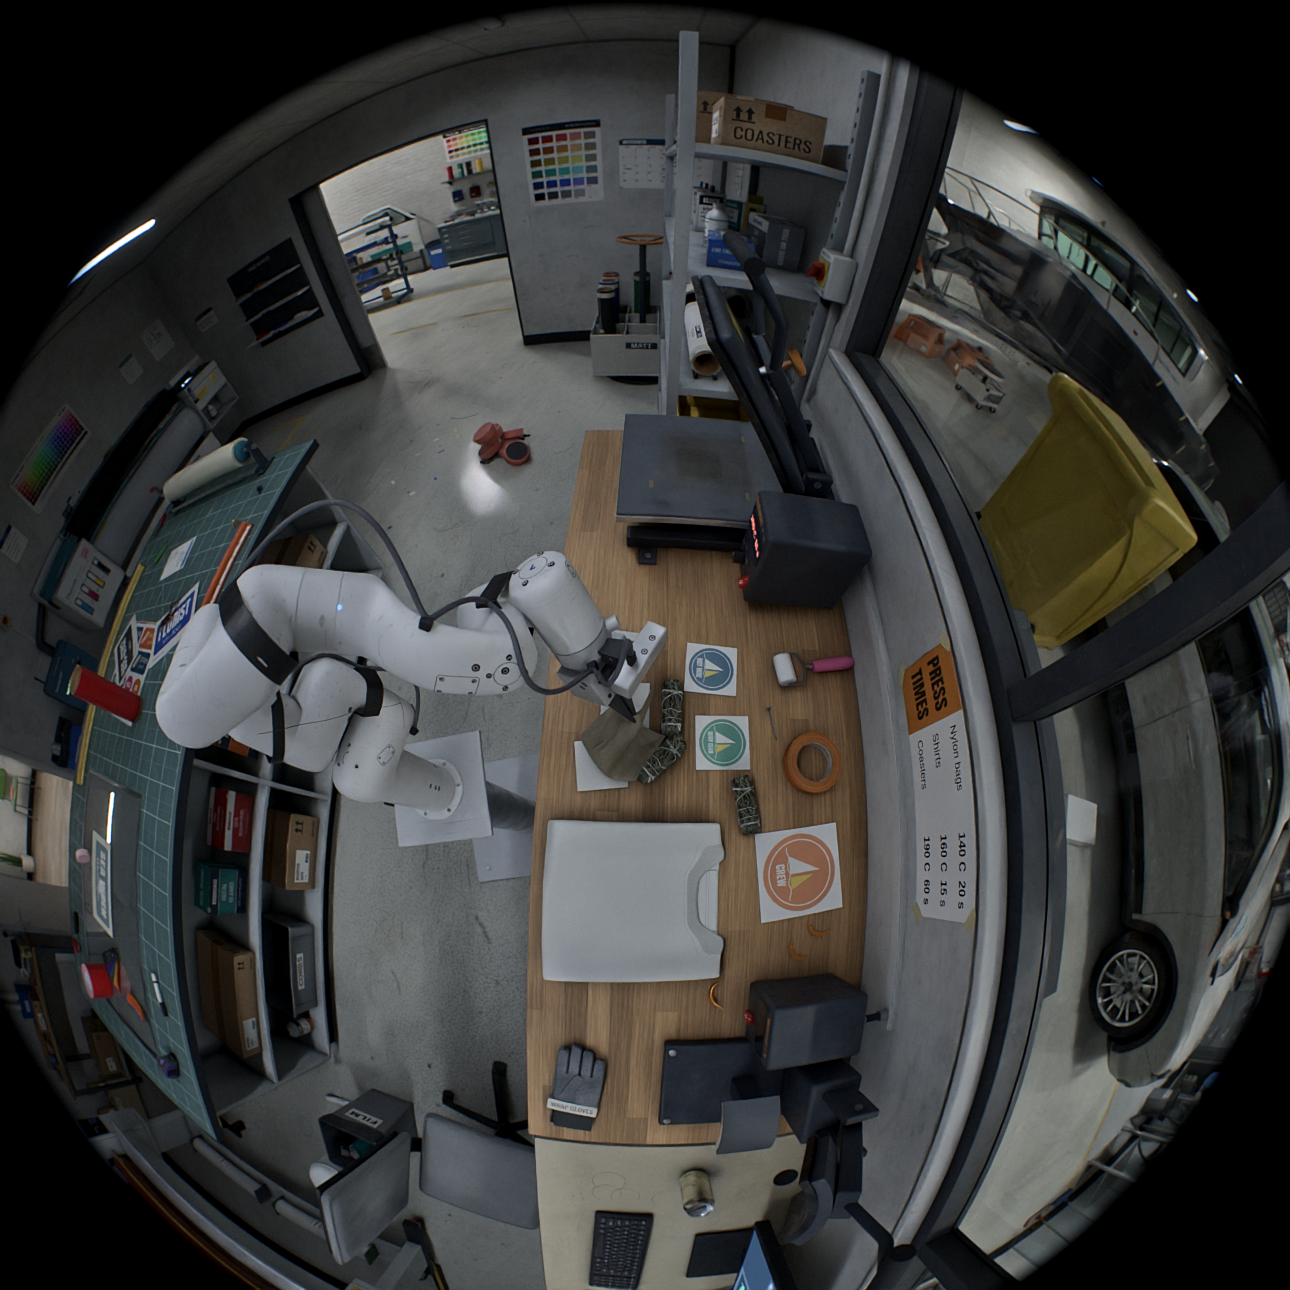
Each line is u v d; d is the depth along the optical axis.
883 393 0.633
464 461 2.173
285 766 1.486
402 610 0.354
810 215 0.599
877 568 0.744
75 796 0.636
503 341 2.744
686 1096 0.565
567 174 1.236
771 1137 0.403
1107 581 1.092
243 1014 0.751
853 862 0.731
